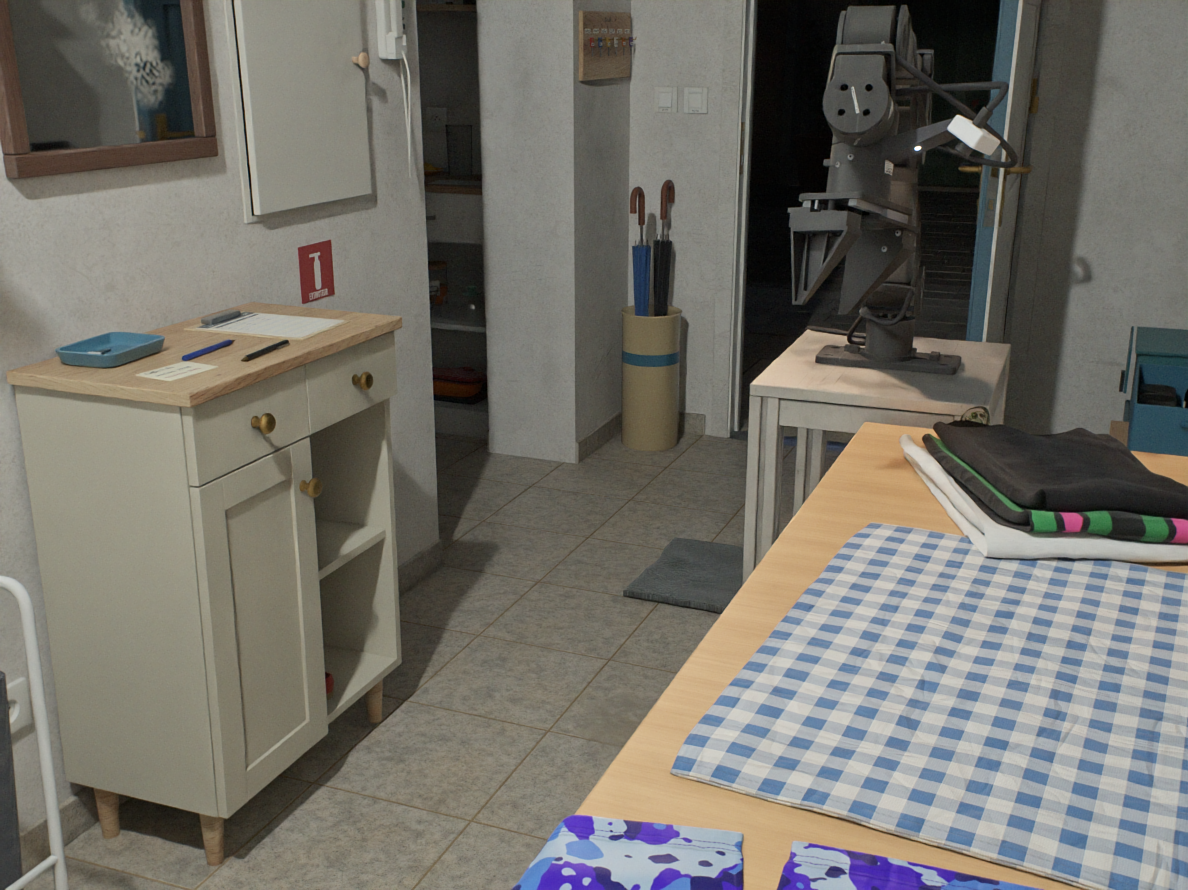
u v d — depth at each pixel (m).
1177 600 1.101
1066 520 1.180
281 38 2.552
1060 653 1.010
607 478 4.133
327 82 2.707
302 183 2.663
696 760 0.853
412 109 3.070
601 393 4.423
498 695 2.778
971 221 9.813
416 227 3.146
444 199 4.271
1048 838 0.776
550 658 2.941
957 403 1.600
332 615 2.674
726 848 0.767
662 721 0.910
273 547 2.178
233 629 2.093
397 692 2.791
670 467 4.241
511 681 2.837
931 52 1.481
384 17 2.880
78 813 2.302
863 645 1.017
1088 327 4.011
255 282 2.592
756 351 5.803
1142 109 3.794
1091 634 1.041
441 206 4.282
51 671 2.215
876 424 1.604
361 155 2.852
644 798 0.819
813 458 2.019
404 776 2.480
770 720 0.904
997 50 3.055
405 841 2.285
